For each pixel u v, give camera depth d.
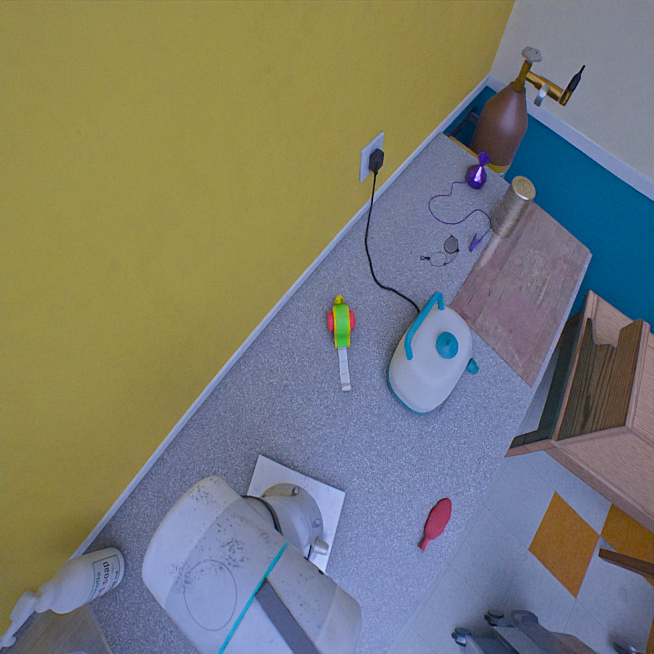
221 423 0.705
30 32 0.194
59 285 0.302
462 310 0.785
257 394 0.727
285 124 0.465
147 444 0.623
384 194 0.915
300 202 0.622
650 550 1.328
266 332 0.777
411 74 0.668
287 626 0.221
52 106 0.221
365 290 0.810
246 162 0.447
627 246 1.099
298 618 0.228
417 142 0.930
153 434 0.624
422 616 1.281
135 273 0.387
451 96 0.937
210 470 0.670
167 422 0.648
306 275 0.814
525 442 1.032
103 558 0.548
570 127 1.013
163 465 0.672
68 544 0.554
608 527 1.367
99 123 0.255
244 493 0.654
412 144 0.908
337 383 0.733
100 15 0.215
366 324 0.780
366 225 0.878
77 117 0.238
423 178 0.936
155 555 0.237
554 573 1.311
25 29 0.192
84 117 0.243
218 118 0.364
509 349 0.748
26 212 0.243
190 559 0.235
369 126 0.662
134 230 0.352
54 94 0.218
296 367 0.747
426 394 0.622
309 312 0.793
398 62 0.600
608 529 1.364
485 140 1.044
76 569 0.489
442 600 1.300
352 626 0.240
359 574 0.597
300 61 0.411
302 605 0.237
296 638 0.217
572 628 1.234
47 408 0.364
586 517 1.387
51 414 0.374
